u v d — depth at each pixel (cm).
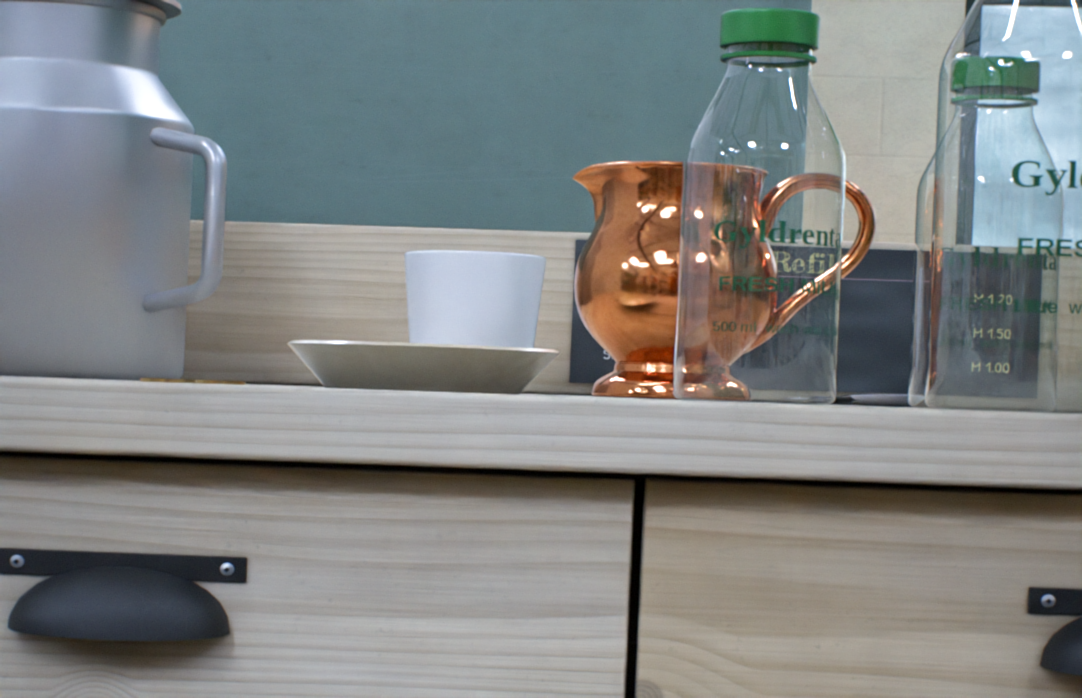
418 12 177.2
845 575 99.6
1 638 101.2
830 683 99.6
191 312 158.8
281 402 98.4
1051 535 99.3
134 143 138.5
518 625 100.2
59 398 98.8
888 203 617.9
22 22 138.4
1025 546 99.3
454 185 176.9
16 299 135.9
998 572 99.3
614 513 100.1
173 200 141.5
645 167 119.5
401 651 100.5
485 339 140.2
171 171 141.2
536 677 100.2
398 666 100.4
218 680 100.8
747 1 176.1
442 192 177.0
